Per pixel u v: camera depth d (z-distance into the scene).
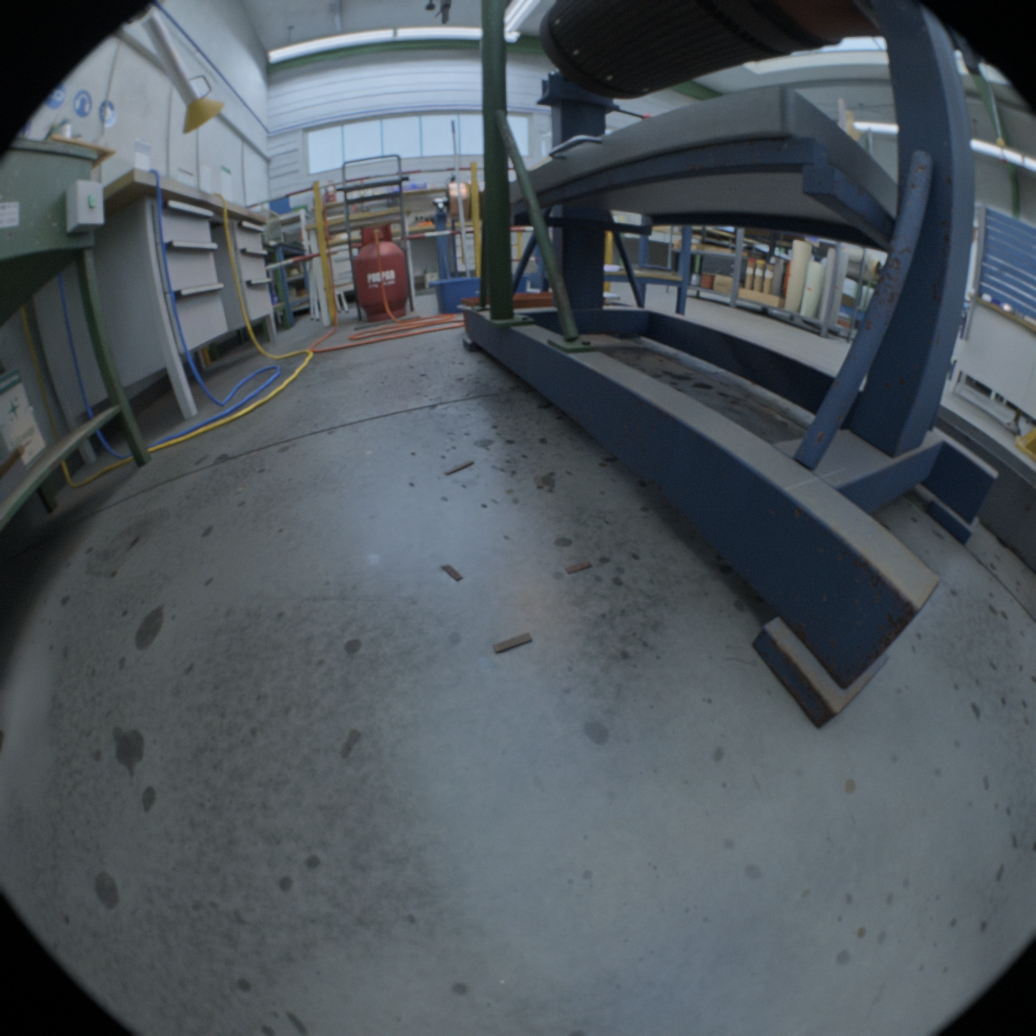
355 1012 0.076
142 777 0.162
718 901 0.140
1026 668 0.178
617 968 0.114
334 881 0.151
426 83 2.589
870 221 0.187
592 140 0.359
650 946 0.124
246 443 0.664
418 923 0.137
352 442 0.618
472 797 0.209
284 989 0.074
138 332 0.657
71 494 0.590
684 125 0.242
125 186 0.293
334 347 1.357
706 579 0.357
